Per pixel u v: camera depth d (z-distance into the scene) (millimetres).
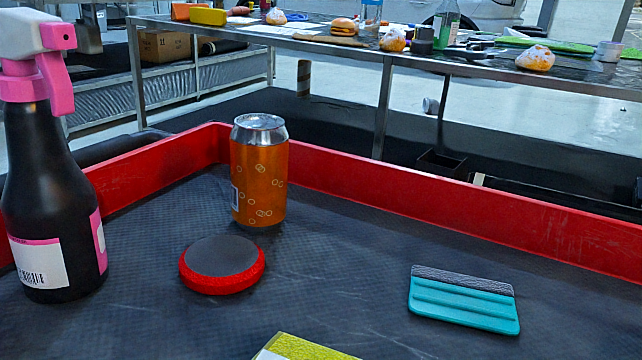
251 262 432
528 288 457
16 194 349
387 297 429
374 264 477
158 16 1966
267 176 481
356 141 2123
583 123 3844
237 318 390
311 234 523
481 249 518
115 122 3075
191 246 449
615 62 1597
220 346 361
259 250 454
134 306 395
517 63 1351
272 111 2474
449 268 479
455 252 508
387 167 565
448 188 538
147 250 473
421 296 417
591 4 7630
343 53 1499
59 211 358
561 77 1265
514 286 458
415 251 505
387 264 478
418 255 498
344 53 1497
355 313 406
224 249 448
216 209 561
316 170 617
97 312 386
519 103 4345
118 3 7399
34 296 386
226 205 572
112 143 604
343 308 411
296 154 623
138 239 490
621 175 1950
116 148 605
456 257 499
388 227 549
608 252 480
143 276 434
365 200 598
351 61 5817
